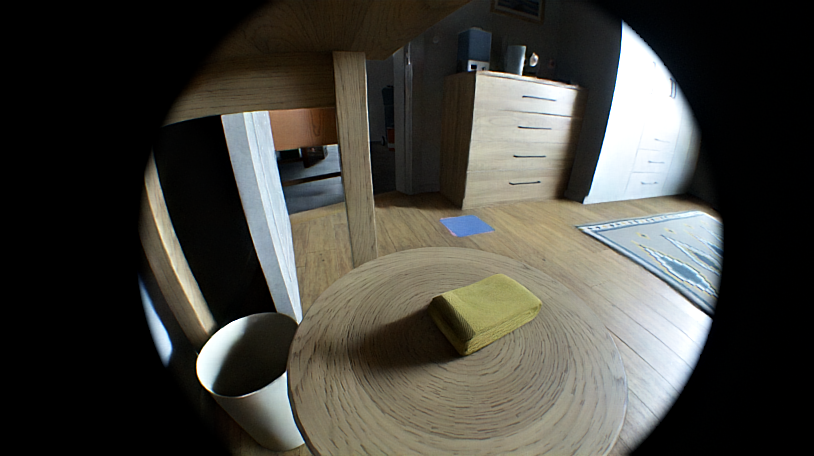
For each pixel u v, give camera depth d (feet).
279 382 1.277
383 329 0.795
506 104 4.989
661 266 3.865
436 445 0.506
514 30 5.770
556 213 5.859
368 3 0.573
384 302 0.904
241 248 3.179
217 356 1.486
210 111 1.070
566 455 0.476
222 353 1.531
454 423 0.550
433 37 5.253
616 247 4.409
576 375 0.657
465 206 5.854
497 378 0.655
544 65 6.467
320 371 0.652
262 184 1.775
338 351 0.713
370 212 1.563
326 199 6.194
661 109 5.959
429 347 0.740
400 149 6.316
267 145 2.774
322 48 1.059
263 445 1.510
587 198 6.520
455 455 0.488
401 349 0.731
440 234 4.694
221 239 2.617
